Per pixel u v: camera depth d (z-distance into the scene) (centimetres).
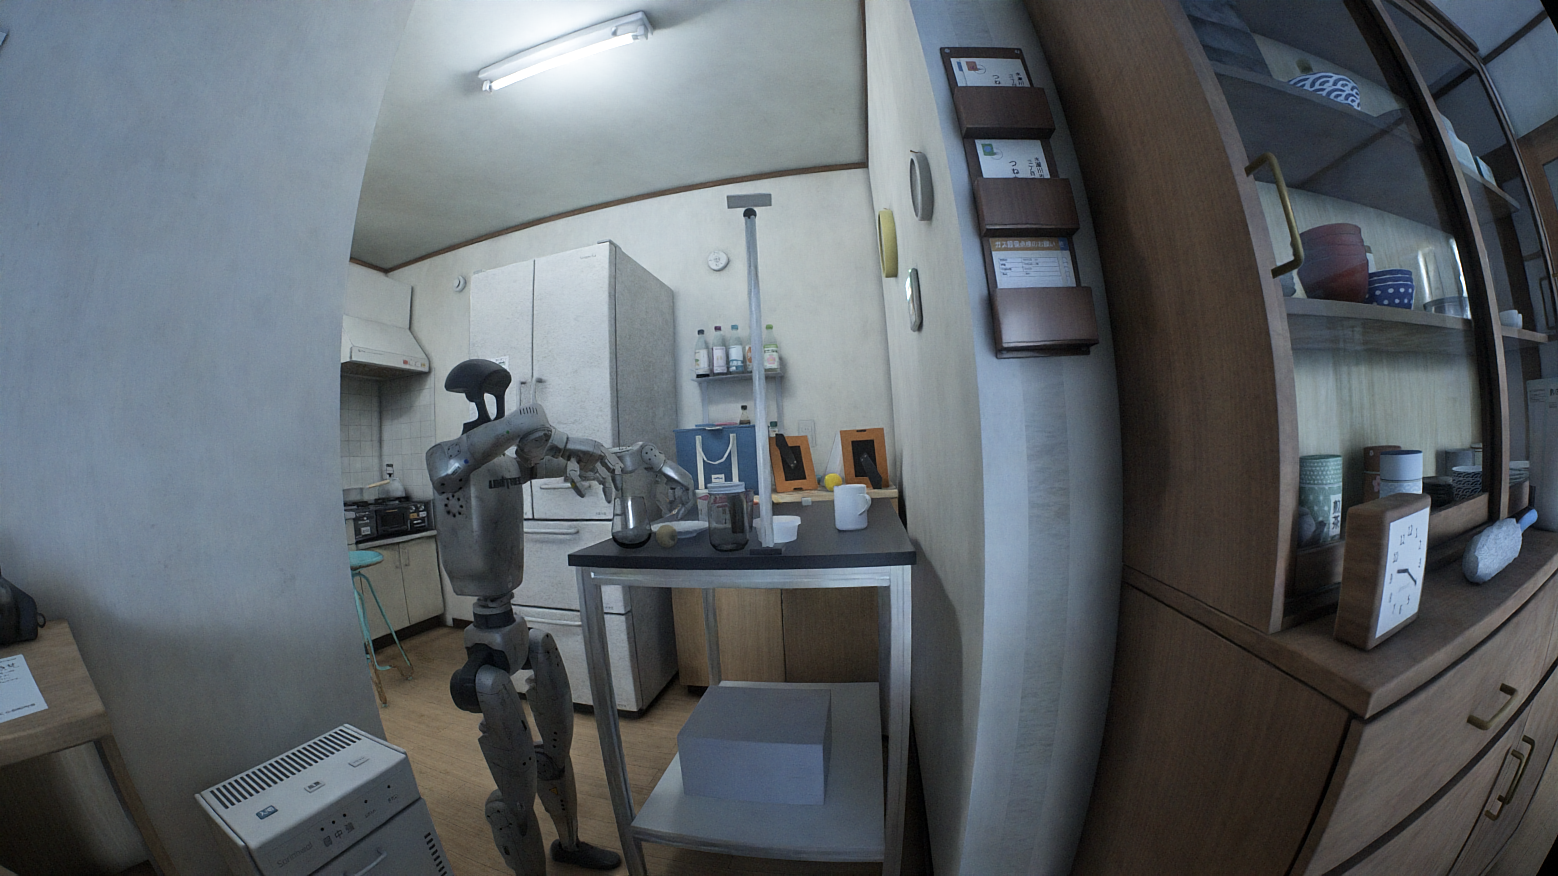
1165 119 39.2
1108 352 63.5
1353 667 19.5
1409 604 19.2
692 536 117.2
